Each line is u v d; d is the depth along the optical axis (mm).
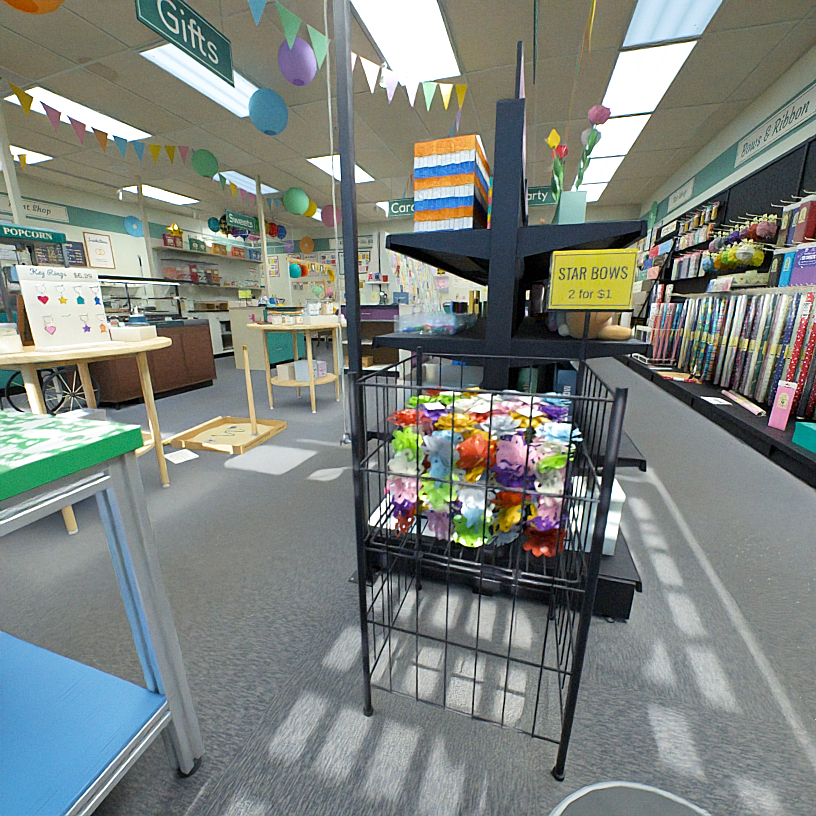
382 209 7911
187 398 3795
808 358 2301
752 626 1061
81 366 1884
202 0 2387
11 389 3951
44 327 1363
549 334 1175
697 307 3811
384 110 3852
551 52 2937
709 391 3337
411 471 733
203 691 894
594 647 1008
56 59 2912
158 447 1862
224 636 1048
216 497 1822
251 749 774
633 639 1030
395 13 2510
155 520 1623
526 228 911
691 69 3116
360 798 694
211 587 1234
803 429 2022
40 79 3150
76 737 585
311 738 796
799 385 2354
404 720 832
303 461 2244
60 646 1007
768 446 2219
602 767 738
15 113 3710
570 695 663
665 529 1540
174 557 1382
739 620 1083
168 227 7304
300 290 10186
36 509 452
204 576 1285
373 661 975
